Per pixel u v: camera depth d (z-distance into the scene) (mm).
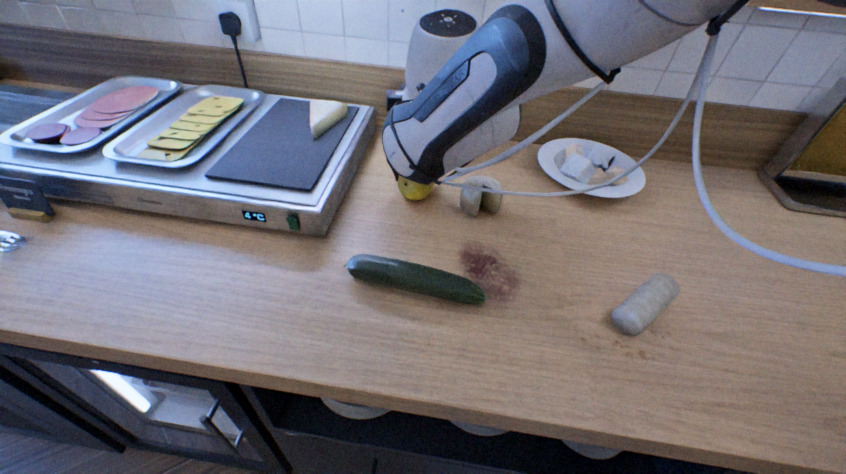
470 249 656
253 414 721
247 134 735
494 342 525
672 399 480
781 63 756
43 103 967
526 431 477
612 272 635
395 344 514
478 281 604
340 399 493
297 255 622
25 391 783
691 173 882
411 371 487
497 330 539
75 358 616
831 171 820
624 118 865
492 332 536
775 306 601
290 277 588
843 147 782
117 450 1051
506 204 755
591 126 889
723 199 812
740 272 653
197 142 710
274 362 485
